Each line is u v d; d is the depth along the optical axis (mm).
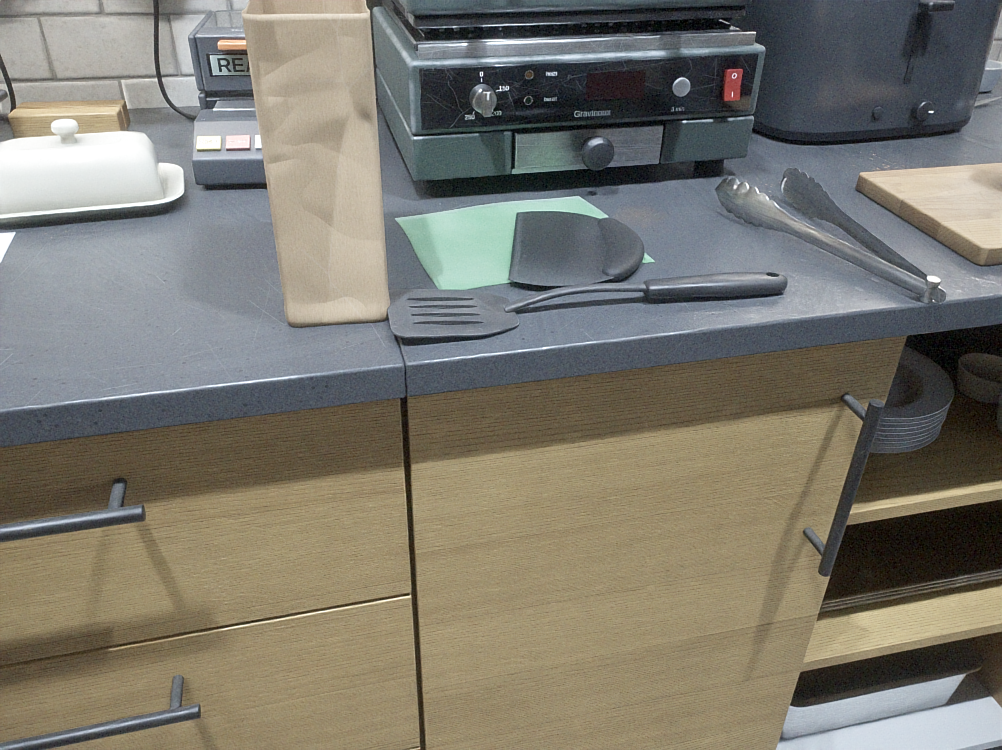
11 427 550
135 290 685
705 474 757
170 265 725
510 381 626
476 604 777
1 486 594
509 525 733
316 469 651
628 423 703
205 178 866
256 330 633
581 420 689
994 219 789
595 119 852
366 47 539
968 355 1092
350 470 659
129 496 623
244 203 848
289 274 612
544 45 810
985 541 1176
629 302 679
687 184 912
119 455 603
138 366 588
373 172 582
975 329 1219
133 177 804
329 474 656
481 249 761
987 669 1278
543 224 792
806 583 880
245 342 618
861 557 1146
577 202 861
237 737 795
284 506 663
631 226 812
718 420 725
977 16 995
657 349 643
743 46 856
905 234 803
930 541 1174
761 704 983
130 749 768
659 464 737
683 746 992
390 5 972
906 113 1033
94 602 668
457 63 793
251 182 874
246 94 928
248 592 702
